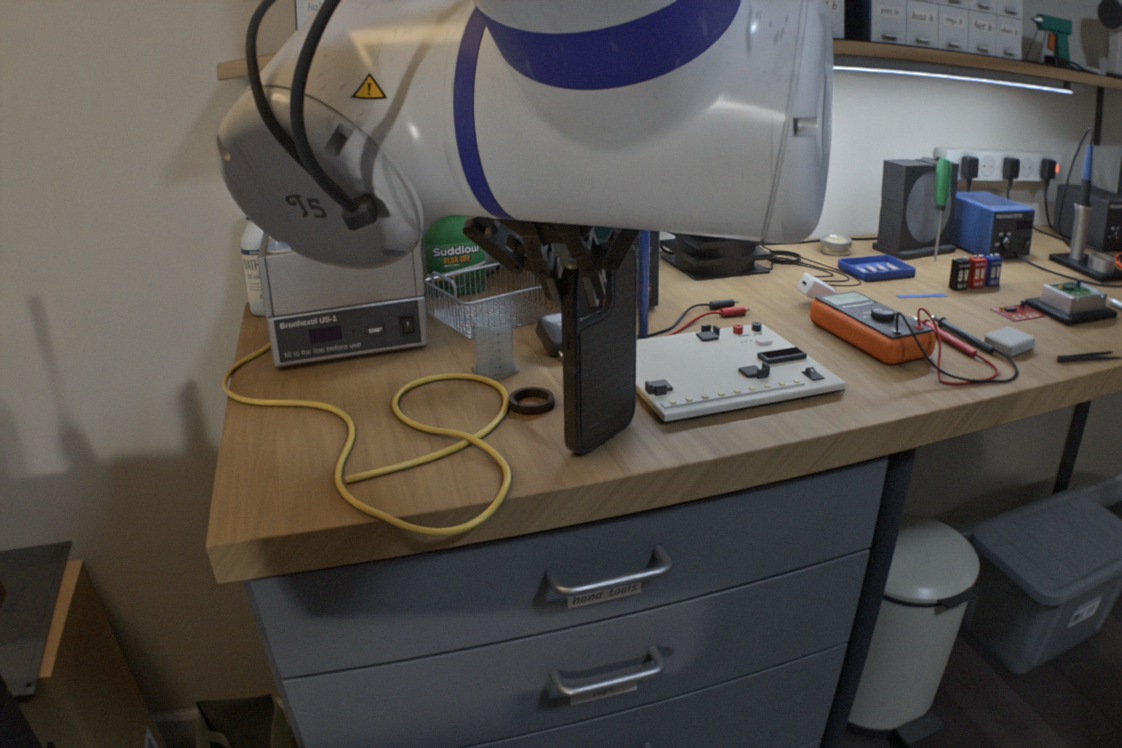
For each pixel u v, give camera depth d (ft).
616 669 2.521
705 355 2.786
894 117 4.221
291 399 2.629
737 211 0.886
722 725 2.828
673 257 3.955
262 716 4.241
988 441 5.555
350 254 1.118
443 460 2.257
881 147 4.273
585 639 2.423
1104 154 4.863
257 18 0.944
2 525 3.569
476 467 2.221
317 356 2.856
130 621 4.030
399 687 2.289
